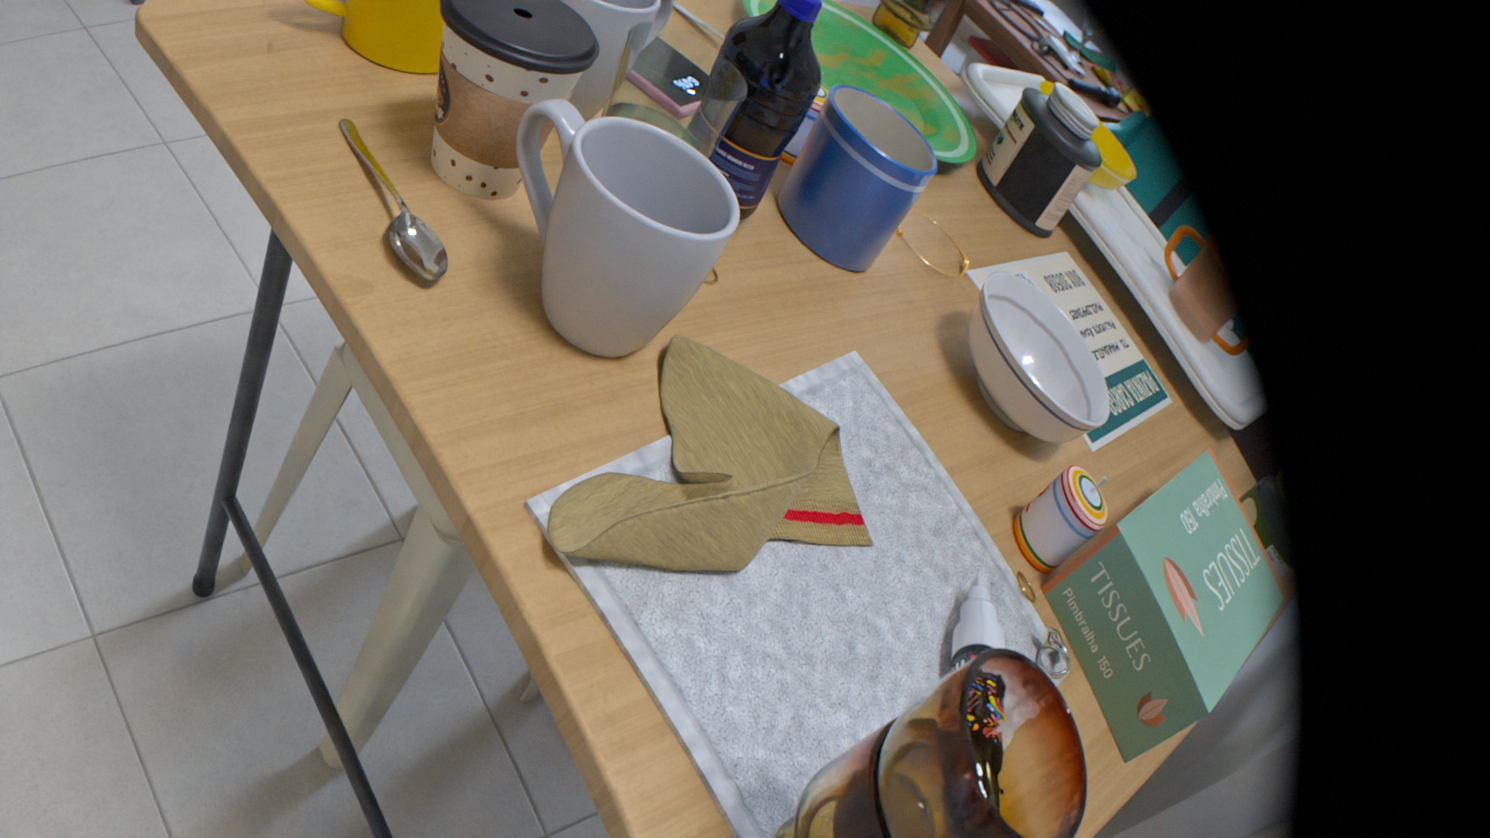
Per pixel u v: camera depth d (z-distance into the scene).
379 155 0.525
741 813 0.375
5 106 1.623
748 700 0.394
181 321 1.418
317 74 0.556
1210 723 0.482
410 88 0.553
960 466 0.452
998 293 0.455
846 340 0.484
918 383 0.474
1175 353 0.480
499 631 1.231
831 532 0.424
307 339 1.405
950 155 0.551
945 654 0.401
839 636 0.405
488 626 1.234
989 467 0.453
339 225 0.501
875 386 0.466
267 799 1.156
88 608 1.247
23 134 1.590
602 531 0.422
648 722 0.395
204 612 1.243
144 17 0.581
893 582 0.417
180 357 1.392
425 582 0.856
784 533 0.420
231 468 1.016
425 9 0.511
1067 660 0.383
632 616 0.409
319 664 1.217
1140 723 0.363
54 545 1.280
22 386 1.375
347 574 1.262
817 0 0.372
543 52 0.405
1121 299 0.536
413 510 1.297
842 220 0.477
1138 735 0.366
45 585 1.259
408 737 1.181
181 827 1.145
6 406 1.363
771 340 0.480
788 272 0.503
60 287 1.446
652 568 0.418
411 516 1.293
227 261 1.465
